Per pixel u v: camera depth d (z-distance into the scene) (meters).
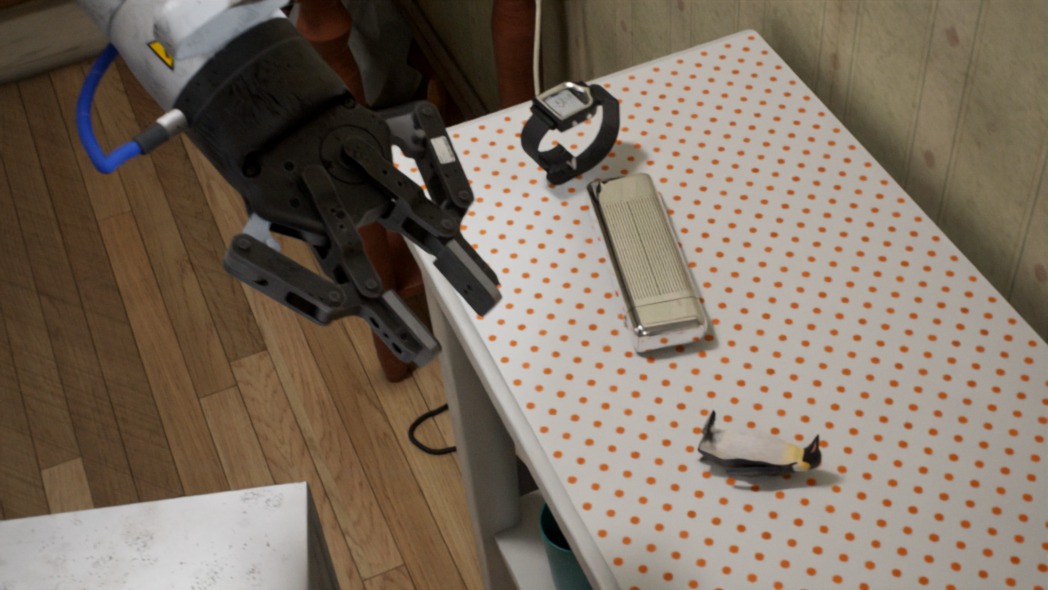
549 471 0.917
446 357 1.257
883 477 0.891
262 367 2.060
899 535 0.862
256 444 1.966
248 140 0.666
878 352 0.960
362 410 1.992
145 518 1.015
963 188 1.022
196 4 0.624
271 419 1.993
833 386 0.943
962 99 0.985
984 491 0.879
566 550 1.309
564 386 0.960
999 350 0.953
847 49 1.111
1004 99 0.939
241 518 1.009
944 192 1.048
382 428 1.968
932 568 0.845
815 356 0.961
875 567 0.849
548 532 1.368
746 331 0.981
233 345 2.093
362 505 1.883
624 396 0.950
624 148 1.117
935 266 1.009
